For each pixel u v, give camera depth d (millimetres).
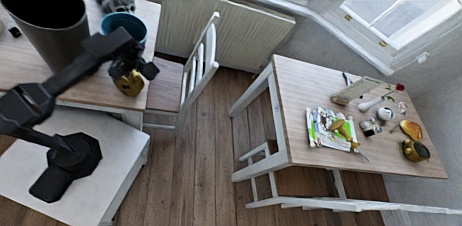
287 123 1028
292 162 942
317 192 1261
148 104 1179
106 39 502
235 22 1503
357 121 1191
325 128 1077
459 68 1426
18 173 763
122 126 947
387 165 1112
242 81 2086
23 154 792
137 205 1359
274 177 1230
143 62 613
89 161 839
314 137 1017
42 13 697
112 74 604
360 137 1142
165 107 1202
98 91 814
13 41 799
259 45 1702
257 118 1944
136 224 1313
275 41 1663
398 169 1124
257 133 1873
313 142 990
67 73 481
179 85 1293
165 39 1669
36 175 776
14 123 428
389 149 1171
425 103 1706
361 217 1824
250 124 1893
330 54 1656
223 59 1871
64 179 751
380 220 1870
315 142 1030
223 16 1460
